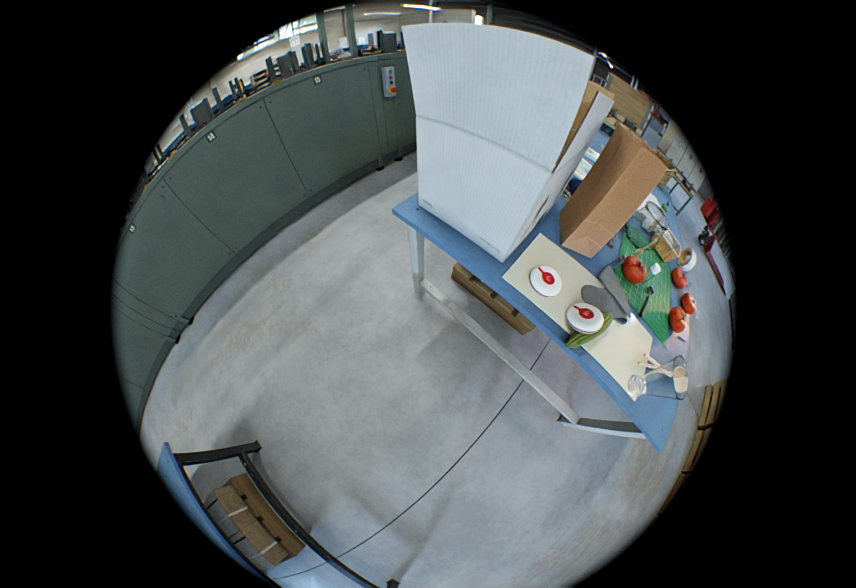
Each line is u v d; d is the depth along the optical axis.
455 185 0.390
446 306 0.856
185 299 0.835
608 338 0.383
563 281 0.442
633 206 0.291
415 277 0.881
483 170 0.316
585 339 0.351
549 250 0.478
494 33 0.098
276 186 0.966
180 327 0.878
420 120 0.314
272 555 0.329
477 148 0.289
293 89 0.596
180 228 0.605
